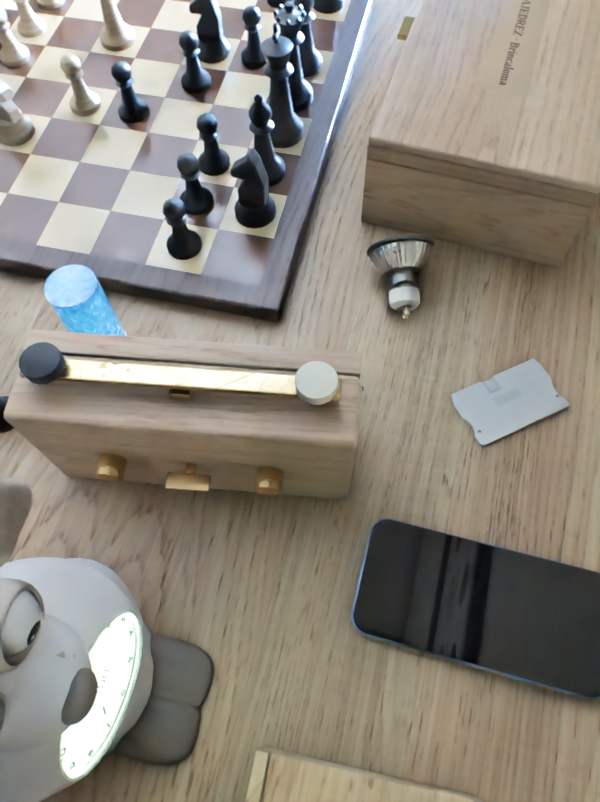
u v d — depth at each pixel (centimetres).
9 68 58.3
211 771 34.4
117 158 52.9
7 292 49.0
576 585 37.4
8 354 46.5
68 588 27.9
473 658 35.8
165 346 35.0
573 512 40.2
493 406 43.3
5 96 50.3
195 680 35.4
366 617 37.0
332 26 59.9
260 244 48.4
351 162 54.2
